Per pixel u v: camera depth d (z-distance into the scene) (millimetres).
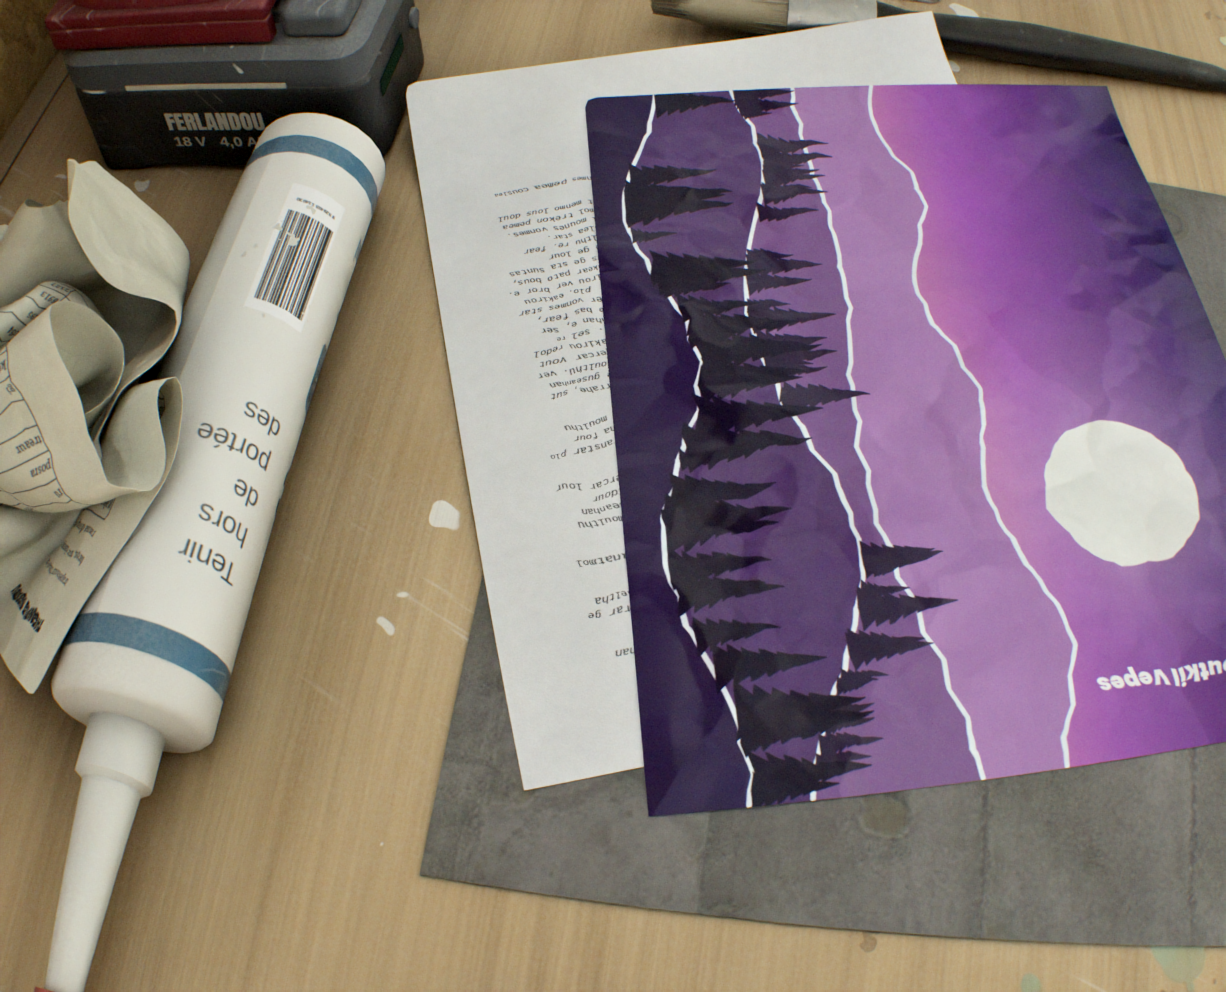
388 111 461
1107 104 478
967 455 392
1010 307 423
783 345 416
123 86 438
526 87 474
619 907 325
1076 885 320
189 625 326
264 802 342
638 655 360
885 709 349
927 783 338
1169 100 487
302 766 347
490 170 465
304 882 329
